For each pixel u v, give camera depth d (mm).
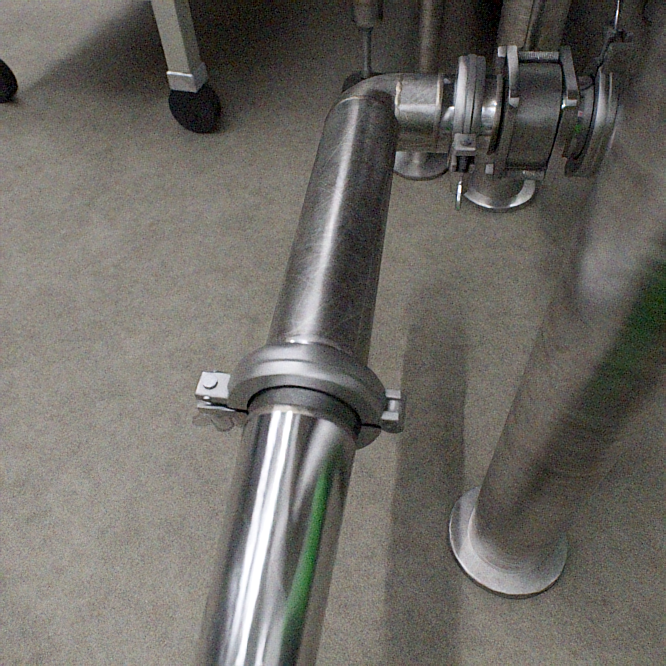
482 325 600
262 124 849
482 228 686
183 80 778
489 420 535
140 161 816
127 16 1096
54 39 1061
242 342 610
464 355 580
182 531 493
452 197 723
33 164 830
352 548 474
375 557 468
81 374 600
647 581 443
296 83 910
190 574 471
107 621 454
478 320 605
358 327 295
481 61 398
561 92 385
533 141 398
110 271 688
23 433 562
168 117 878
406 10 1029
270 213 729
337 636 436
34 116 907
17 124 897
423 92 406
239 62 962
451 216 702
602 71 380
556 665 415
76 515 508
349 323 292
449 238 680
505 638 427
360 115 390
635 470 496
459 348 585
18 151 852
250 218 726
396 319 613
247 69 946
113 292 667
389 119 401
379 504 495
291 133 830
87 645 444
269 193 753
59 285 680
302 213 354
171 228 726
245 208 739
